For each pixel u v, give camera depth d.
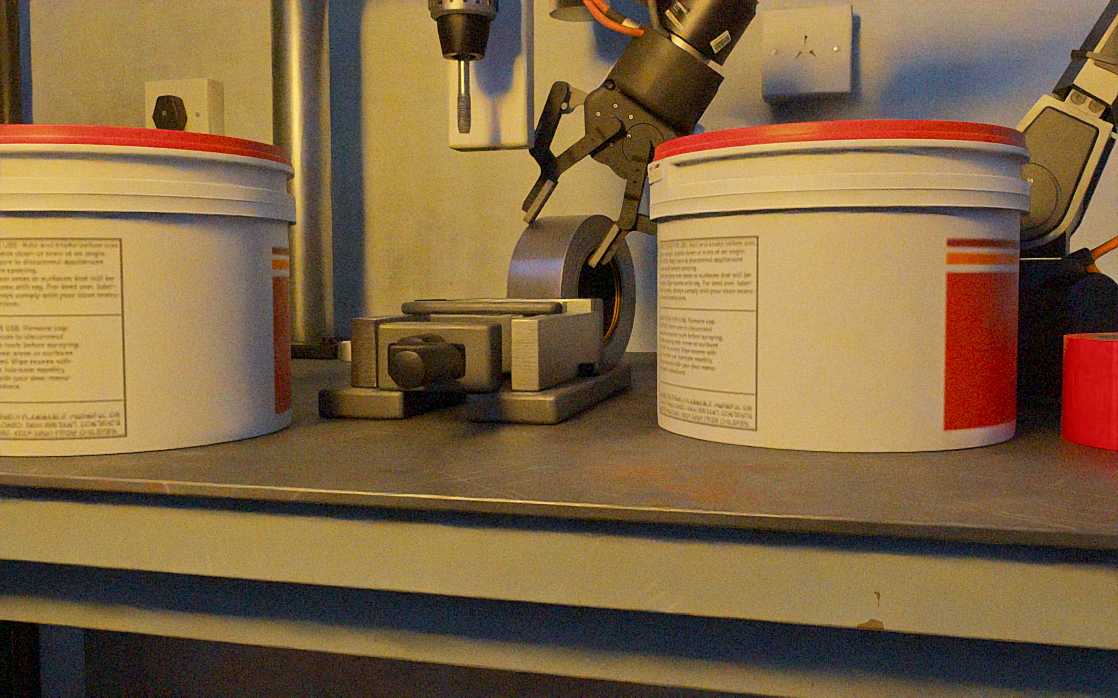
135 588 0.465
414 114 1.187
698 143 0.491
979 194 0.459
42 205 0.449
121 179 0.457
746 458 0.448
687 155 0.494
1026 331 0.639
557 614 0.413
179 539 0.416
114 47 1.287
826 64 1.031
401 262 1.202
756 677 0.393
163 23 1.267
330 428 0.545
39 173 0.453
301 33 1.060
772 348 0.470
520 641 0.417
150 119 1.238
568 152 0.783
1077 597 0.330
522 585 0.379
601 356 0.748
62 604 0.476
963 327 0.465
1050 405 0.601
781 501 0.361
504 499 0.369
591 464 0.435
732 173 0.479
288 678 1.272
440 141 1.181
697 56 0.752
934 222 0.457
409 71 1.186
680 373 0.512
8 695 1.290
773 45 1.043
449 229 1.184
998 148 0.465
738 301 0.479
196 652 1.305
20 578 0.481
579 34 1.131
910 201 0.450
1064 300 0.612
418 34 1.180
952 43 1.032
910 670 0.378
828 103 1.067
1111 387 0.464
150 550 0.420
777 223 0.466
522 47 0.733
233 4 1.240
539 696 1.187
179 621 0.460
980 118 1.030
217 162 0.489
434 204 1.187
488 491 0.381
